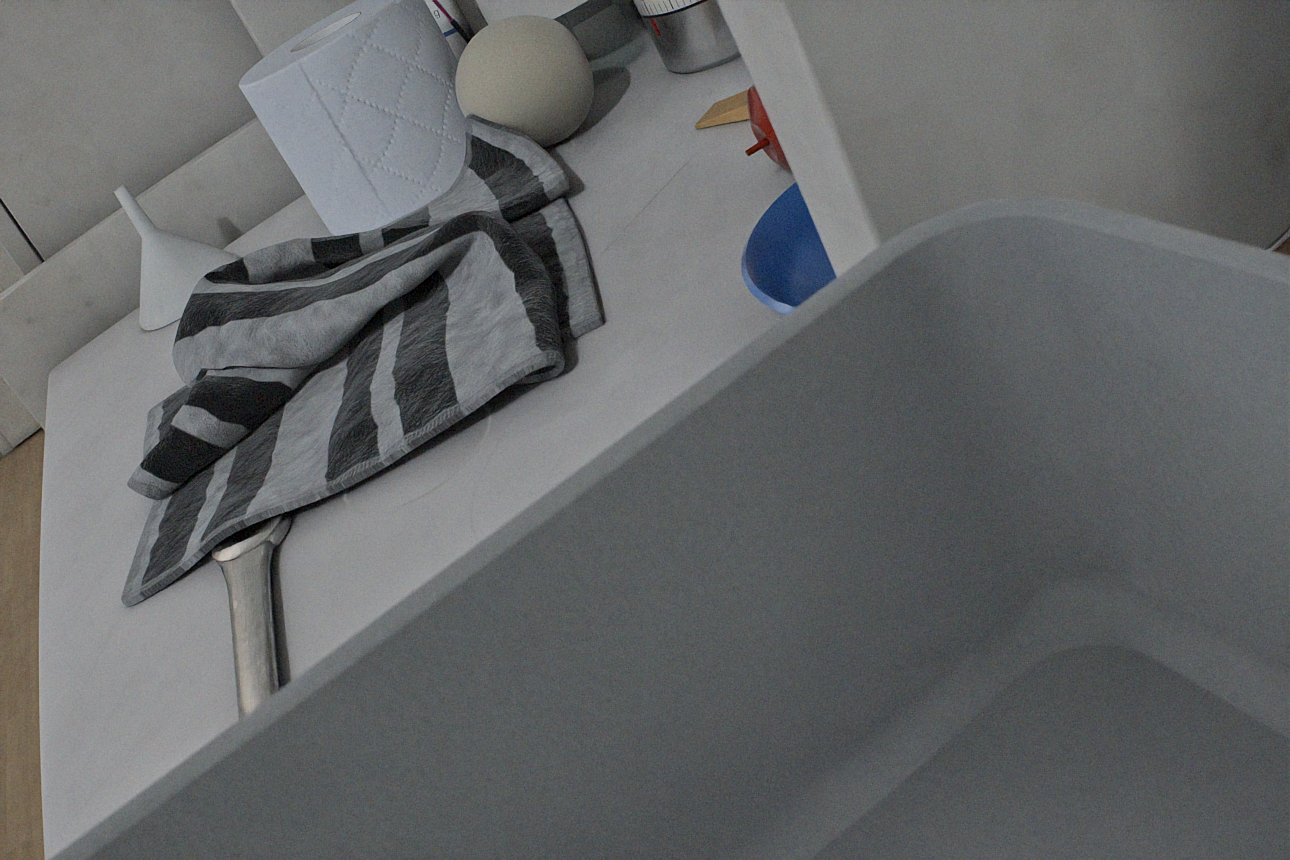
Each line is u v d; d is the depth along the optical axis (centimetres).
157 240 63.9
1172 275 12.2
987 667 16.7
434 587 12.9
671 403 13.8
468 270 44.4
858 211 17.3
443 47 59.1
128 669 35.5
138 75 71.0
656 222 44.7
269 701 12.5
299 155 58.2
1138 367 13.6
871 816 15.7
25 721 208.8
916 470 15.4
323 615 33.1
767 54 16.6
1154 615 15.9
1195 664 15.1
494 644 13.3
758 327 35.3
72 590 42.0
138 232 70.7
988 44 17.2
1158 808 13.7
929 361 15.0
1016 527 16.4
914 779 15.9
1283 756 13.4
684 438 13.7
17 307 68.6
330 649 31.5
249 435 44.9
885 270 14.3
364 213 59.2
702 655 14.6
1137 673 15.5
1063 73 18.0
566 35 54.4
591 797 14.4
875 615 15.7
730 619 14.6
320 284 47.0
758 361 13.8
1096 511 16.0
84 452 53.7
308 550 36.4
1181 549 14.8
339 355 47.1
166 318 63.5
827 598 15.3
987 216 14.2
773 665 15.2
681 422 13.6
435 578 13.0
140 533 43.2
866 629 15.7
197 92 73.1
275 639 33.1
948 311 14.9
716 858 15.6
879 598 15.7
